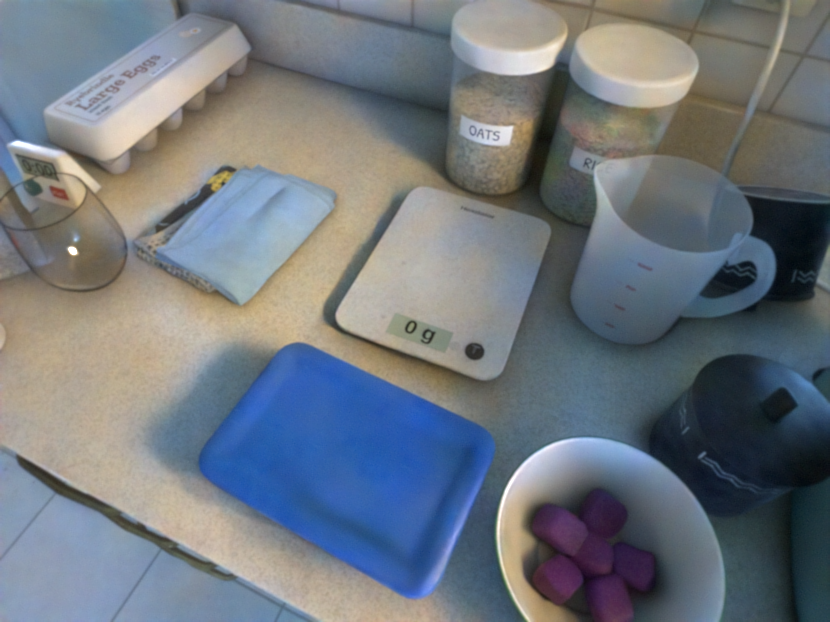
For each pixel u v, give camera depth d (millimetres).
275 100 741
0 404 461
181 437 446
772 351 506
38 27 1146
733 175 625
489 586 383
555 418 462
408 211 587
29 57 1243
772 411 355
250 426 385
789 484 338
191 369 485
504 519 366
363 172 652
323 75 769
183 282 545
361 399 400
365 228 595
